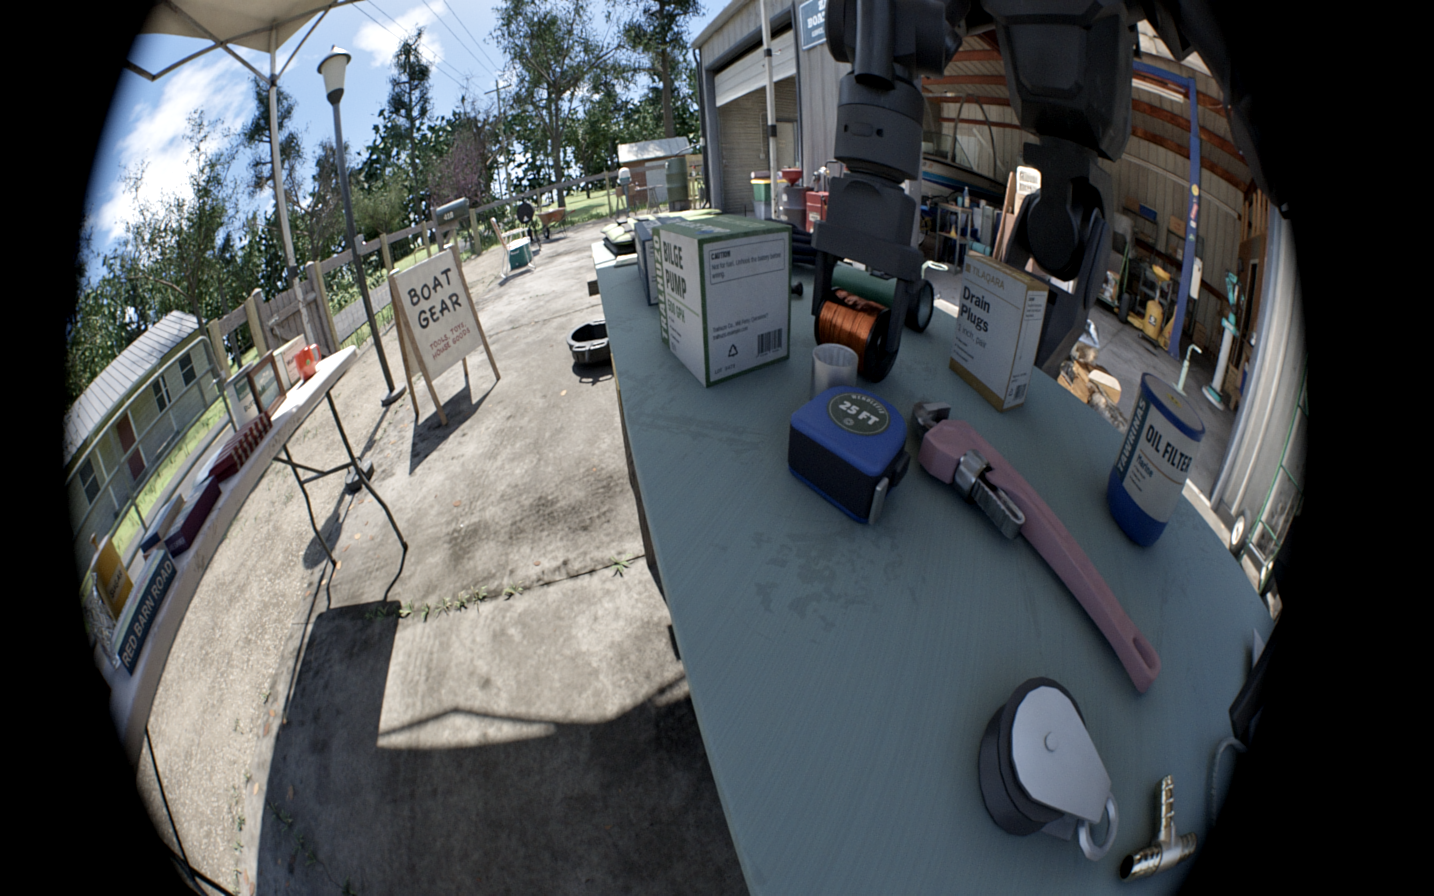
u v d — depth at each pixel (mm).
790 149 8733
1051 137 284
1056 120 256
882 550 196
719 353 356
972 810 78
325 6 652
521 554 1265
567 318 3394
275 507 1461
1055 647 111
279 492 1596
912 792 96
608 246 1077
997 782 77
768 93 1630
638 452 296
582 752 742
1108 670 81
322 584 1061
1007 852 56
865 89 239
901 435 211
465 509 1466
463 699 820
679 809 633
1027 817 54
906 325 452
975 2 322
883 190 270
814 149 4449
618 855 549
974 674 124
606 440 1789
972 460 198
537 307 3888
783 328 380
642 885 497
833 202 314
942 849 72
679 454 290
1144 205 2877
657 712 825
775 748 126
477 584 1154
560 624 1040
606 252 1064
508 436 1902
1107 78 143
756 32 4842
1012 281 239
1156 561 98
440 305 2074
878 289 467
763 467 268
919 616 158
